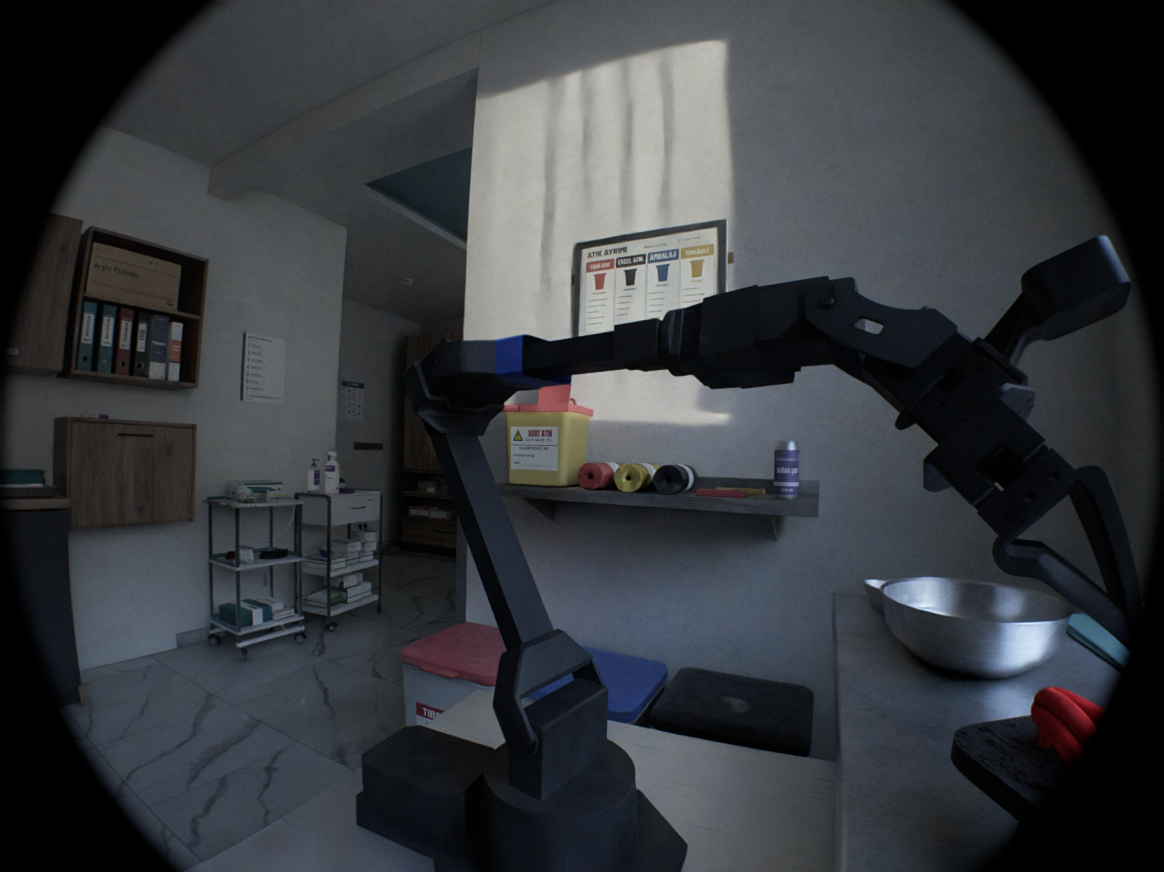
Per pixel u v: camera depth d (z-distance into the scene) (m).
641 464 1.294
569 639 0.432
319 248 3.354
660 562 1.431
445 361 0.415
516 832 0.344
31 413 1.905
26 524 1.584
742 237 1.349
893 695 0.459
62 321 1.808
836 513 1.236
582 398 1.550
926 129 1.144
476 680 1.280
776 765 0.529
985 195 1.088
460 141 2.525
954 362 0.236
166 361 2.329
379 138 2.477
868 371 0.261
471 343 0.405
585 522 1.537
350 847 0.385
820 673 1.239
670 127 1.443
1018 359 0.228
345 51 1.845
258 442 3.015
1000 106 1.057
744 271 1.346
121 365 2.184
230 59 1.795
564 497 1.300
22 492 1.600
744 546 1.332
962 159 1.109
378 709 2.115
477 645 1.447
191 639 2.616
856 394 1.222
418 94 1.921
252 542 2.981
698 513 1.388
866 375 0.270
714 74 1.385
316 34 1.732
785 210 1.300
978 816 0.270
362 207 3.242
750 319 0.297
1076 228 0.993
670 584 1.417
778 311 0.289
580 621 1.537
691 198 1.413
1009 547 0.184
